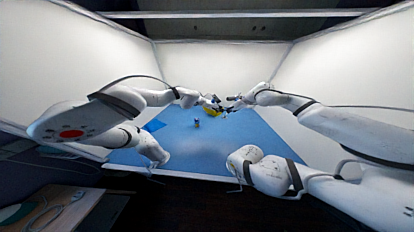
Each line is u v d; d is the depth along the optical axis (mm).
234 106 493
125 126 373
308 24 797
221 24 835
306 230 750
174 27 873
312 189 204
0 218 444
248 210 847
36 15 318
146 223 760
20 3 290
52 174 663
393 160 140
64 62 388
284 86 831
